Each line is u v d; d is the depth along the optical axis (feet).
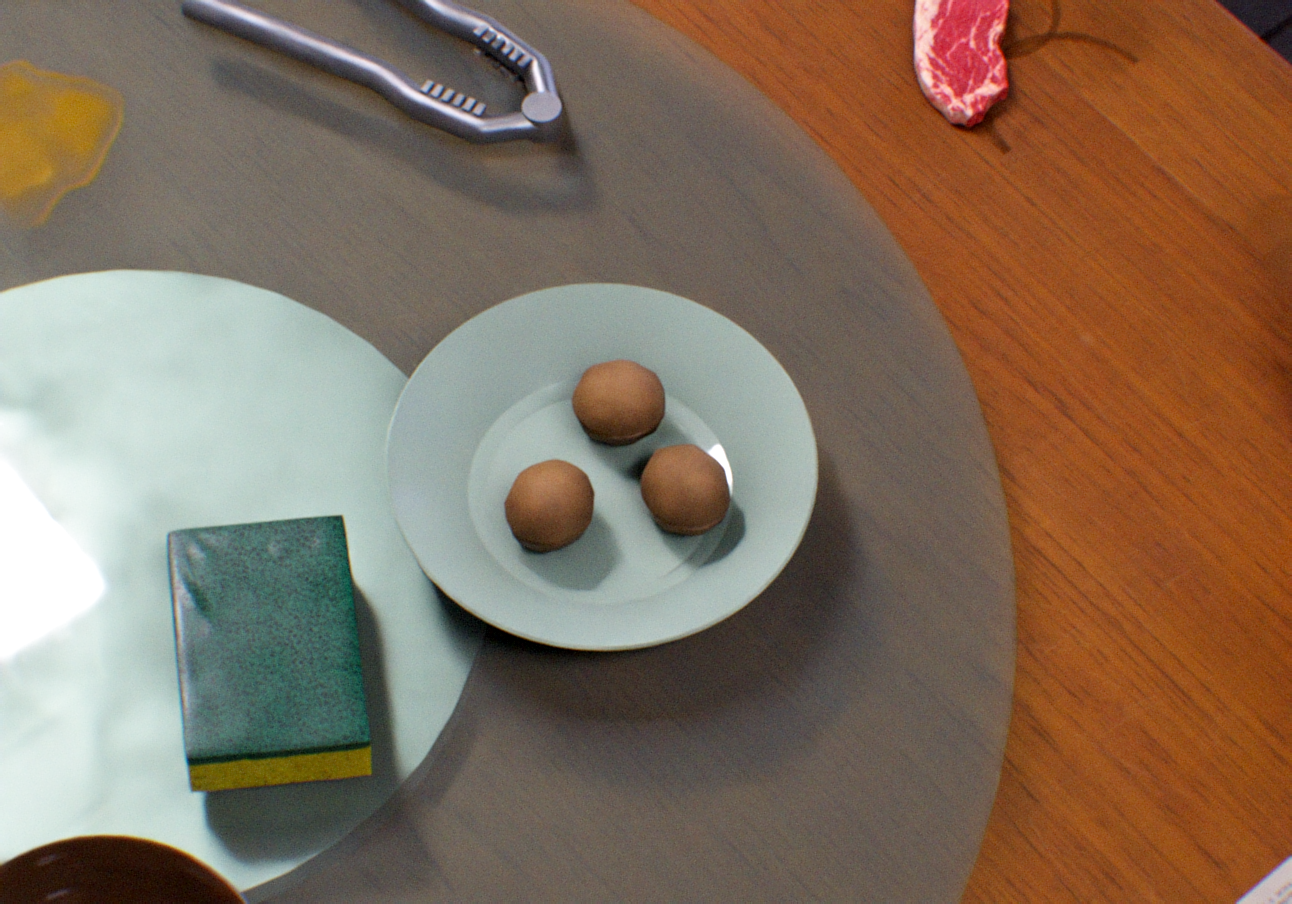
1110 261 4.542
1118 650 4.204
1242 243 4.567
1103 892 4.015
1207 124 4.681
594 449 4.221
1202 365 4.451
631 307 4.265
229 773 3.914
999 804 4.078
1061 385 4.426
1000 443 4.372
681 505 4.076
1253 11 8.095
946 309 4.488
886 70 4.715
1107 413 4.403
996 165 4.627
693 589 4.081
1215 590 4.257
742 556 4.096
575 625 4.024
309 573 4.009
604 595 4.101
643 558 4.135
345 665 3.945
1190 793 4.094
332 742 3.888
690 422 4.244
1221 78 4.729
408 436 4.145
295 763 3.916
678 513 4.081
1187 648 4.208
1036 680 4.176
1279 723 4.152
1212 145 4.660
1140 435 4.386
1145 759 4.118
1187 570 4.273
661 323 4.262
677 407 4.254
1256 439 4.388
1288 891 4.019
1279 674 4.191
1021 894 4.011
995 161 4.631
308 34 4.548
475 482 4.183
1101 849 4.048
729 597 4.033
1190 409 4.411
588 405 4.154
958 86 4.656
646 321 4.264
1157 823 4.069
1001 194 4.599
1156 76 4.726
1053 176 4.620
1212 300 4.512
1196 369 4.447
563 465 4.088
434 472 4.149
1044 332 4.472
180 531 4.028
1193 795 4.092
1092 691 4.170
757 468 4.177
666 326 4.261
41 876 3.750
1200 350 4.465
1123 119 4.680
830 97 4.684
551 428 4.236
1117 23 4.779
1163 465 4.361
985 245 4.550
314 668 3.939
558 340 4.263
